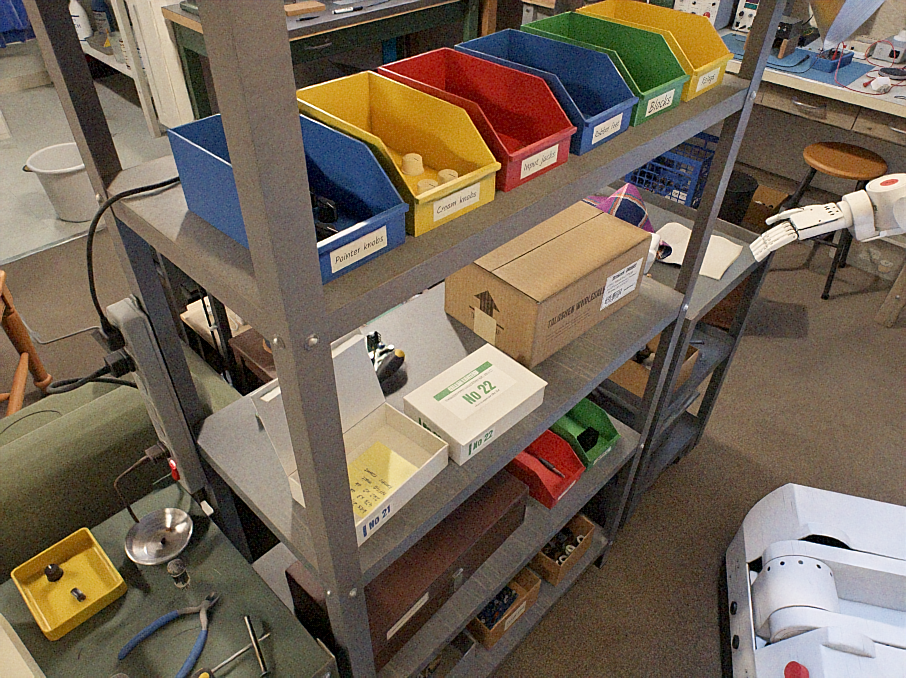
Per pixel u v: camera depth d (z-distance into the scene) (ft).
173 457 2.899
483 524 3.645
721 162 3.331
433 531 3.605
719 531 5.963
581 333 3.535
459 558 3.508
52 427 3.129
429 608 3.506
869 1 2.637
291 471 2.622
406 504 2.693
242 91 1.196
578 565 5.241
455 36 12.892
